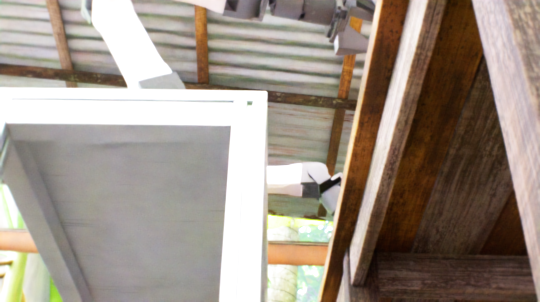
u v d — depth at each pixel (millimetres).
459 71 882
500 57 465
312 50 2921
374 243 1059
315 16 1299
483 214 1124
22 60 3136
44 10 2894
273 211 3847
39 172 1019
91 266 1227
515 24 448
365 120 957
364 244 1062
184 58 3011
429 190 1077
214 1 1276
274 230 4751
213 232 1132
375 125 964
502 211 1123
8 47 3080
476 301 1354
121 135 890
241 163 834
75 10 2882
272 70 3036
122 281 1266
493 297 1186
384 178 934
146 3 2817
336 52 1336
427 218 1136
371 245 1063
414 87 801
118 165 1002
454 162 1023
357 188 1077
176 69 3067
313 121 3246
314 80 3043
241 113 880
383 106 935
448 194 1084
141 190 1047
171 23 2879
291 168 1762
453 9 806
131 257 1199
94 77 3042
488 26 493
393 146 883
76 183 1038
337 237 1185
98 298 1320
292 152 3430
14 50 3082
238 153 843
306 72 3015
